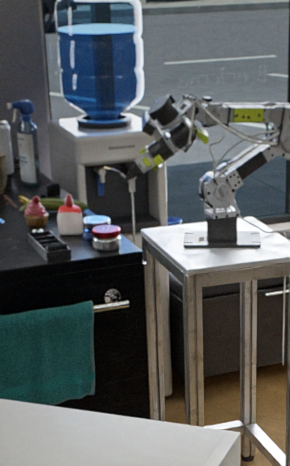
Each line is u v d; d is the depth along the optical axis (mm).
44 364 2570
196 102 2647
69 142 3366
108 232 2634
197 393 2833
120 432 1944
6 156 3363
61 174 3524
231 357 3796
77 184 3379
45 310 2539
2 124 3324
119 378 2780
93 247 2676
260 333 3807
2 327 2496
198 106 2664
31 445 1899
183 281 2708
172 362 3849
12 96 3547
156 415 3215
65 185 3505
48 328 2549
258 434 3291
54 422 1982
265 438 3266
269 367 4107
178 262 2721
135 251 2657
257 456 3450
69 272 2602
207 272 2690
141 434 1936
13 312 2582
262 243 2863
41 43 3518
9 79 3521
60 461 1844
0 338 2503
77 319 2567
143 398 2836
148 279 3019
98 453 1870
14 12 3444
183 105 2707
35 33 3497
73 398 2648
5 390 2567
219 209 2857
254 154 2782
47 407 2041
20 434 1938
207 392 3901
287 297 3793
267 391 3906
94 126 3413
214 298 3654
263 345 3833
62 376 2618
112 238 2648
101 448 1887
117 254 2638
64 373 2618
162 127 2679
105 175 3510
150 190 3576
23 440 1917
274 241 2880
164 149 2697
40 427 1964
